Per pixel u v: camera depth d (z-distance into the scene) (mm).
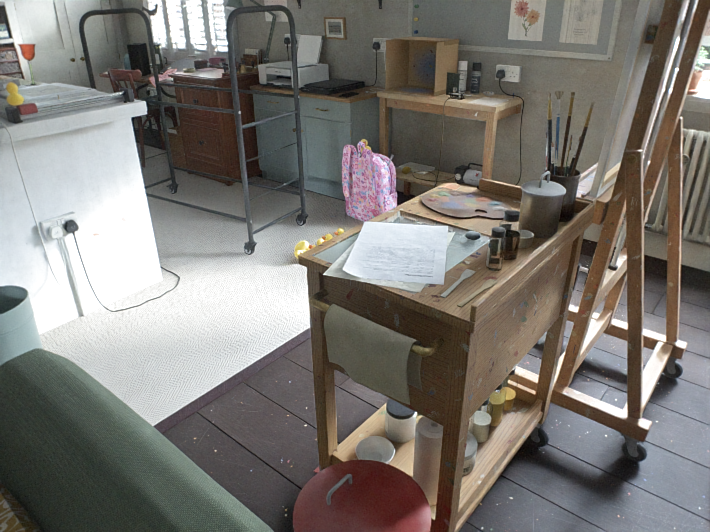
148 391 1993
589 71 2817
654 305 2480
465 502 1319
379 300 1123
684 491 1553
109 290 2546
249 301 2565
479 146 3401
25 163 2096
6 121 1969
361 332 1068
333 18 3730
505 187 1508
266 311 2483
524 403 1696
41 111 2003
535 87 3035
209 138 4019
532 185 1249
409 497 1119
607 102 2815
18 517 660
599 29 2695
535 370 2077
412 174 3546
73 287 2400
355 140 3487
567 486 1586
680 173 1734
